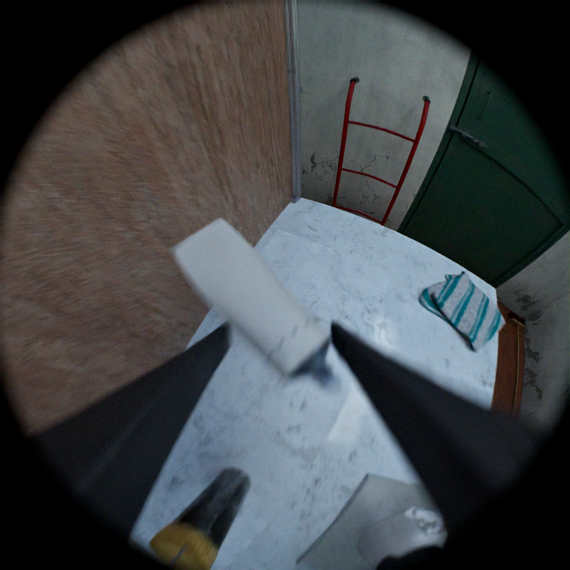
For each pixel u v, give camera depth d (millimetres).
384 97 551
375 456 243
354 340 80
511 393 713
